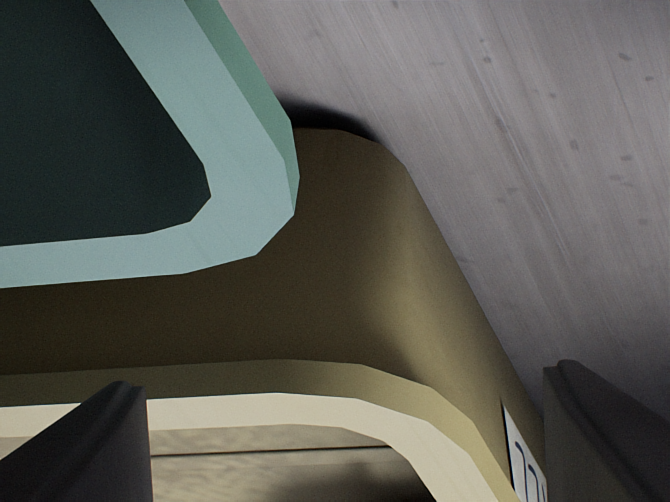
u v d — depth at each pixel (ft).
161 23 0.566
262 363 0.785
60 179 0.698
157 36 0.572
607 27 0.851
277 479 1.322
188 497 1.370
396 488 1.311
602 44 0.863
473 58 0.884
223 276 0.868
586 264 1.032
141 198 0.682
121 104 0.701
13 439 1.318
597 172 0.953
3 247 0.697
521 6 0.846
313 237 0.869
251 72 0.601
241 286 0.859
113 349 0.857
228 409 0.794
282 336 0.828
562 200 0.980
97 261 0.697
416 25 0.867
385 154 0.924
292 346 0.822
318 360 0.814
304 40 0.887
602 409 0.399
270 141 0.614
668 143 0.924
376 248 0.872
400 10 0.859
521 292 1.067
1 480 0.366
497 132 0.933
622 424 0.385
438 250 0.971
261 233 0.665
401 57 0.890
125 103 0.701
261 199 0.645
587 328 1.094
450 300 0.970
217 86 0.591
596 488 0.374
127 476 0.422
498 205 0.991
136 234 0.677
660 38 0.854
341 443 1.257
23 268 0.709
